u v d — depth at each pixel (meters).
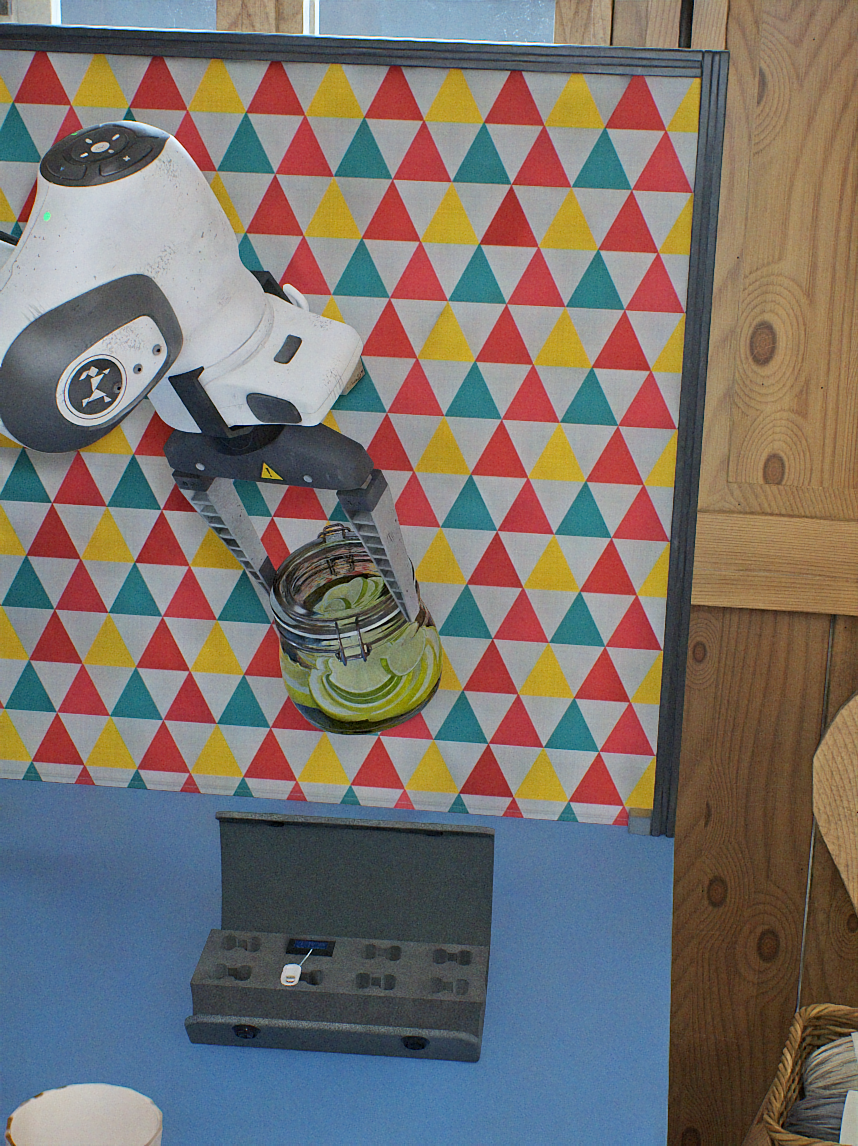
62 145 1.128
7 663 1.844
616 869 1.733
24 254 1.110
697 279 1.657
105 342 1.104
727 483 1.932
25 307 1.097
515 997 1.521
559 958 1.580
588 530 1.746
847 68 1.812
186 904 1.647
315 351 1.191
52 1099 1.219
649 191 1.661
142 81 1.683
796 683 2.018
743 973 2.113
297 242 1.706
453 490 1.750
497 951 1.588
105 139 1.125
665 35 1.822
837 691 2.016
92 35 1.658
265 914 1.549
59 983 1.520
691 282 1.658
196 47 1.655
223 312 1.169
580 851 1.765
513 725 1.804
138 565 1.803
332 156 1.682
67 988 1.513
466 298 1.702
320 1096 1.385
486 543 1.760
